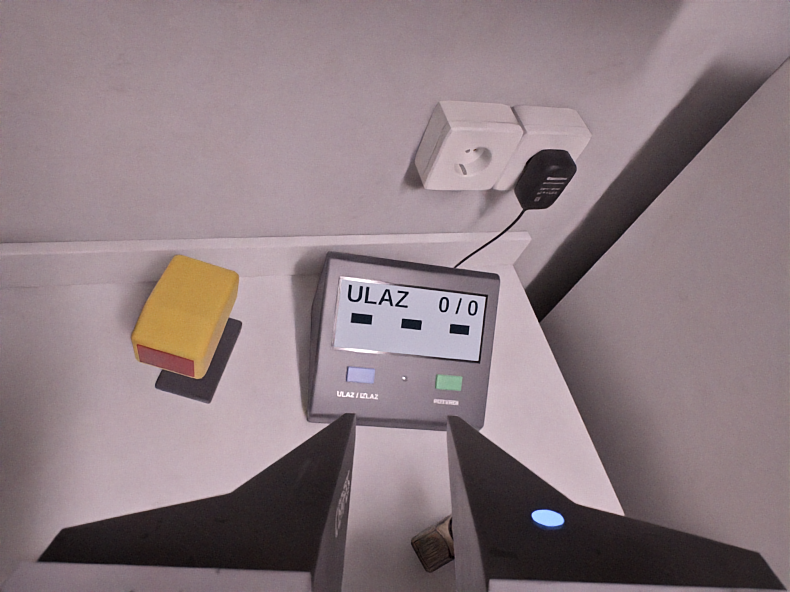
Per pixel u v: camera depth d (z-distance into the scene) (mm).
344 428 120
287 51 457
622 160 686
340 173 591
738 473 566
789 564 523
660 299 646
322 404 577
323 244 661
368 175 603
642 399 680
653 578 70
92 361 572
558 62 533
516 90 551
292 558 73
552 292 953
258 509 84
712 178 574
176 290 468
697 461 611
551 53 522
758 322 537
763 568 71
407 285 595
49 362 561
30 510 484
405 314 594
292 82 483
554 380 707
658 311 650
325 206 629
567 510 84
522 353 718
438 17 463
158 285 468
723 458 581
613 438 731
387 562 533
